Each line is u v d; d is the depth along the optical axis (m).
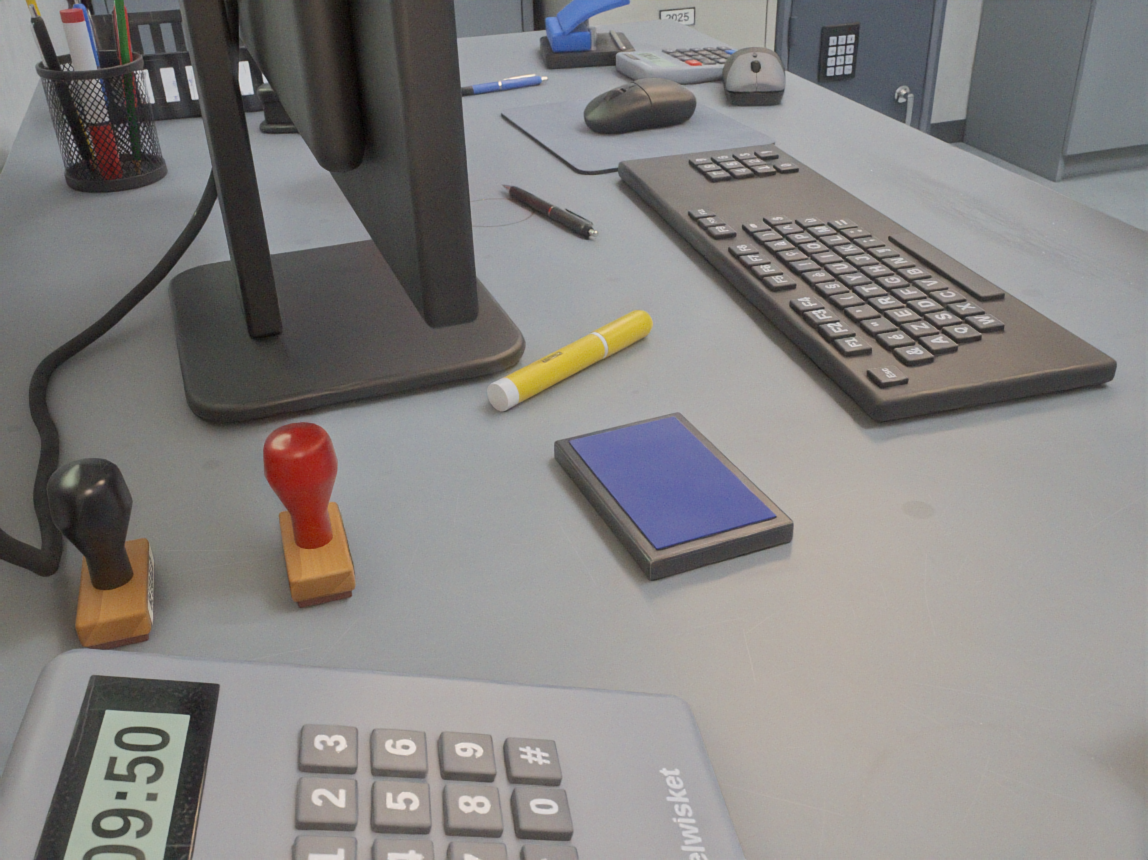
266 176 0.979
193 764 0.307
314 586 0.459
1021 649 0.430
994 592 0.460
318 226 0.865
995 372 0.591
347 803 0.305
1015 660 0.425
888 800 0.370
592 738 0.356
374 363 0.627
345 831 0.301
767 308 0.683
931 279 0.690
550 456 0.562
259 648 0.444
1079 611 0.448
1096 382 0.601
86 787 0.292
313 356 0.637
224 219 0.647
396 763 0.322
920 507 0.514
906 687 0.414
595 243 0.816
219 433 0.592
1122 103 3.090
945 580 0.468
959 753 0.386
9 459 0.576
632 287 0.744
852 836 0.358
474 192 0.925
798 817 0.365
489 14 2.496
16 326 0.719
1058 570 0.471
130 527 0.520
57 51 1.988
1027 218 0.831
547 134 1.054
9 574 0.491
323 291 0.718
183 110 1.150
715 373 0.634
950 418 0.583
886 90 2.880
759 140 1.015
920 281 0.688
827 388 0.615
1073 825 0.360
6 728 0.411
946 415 0.585
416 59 0.381
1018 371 0.591
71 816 0.284
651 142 1.020
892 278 0.693
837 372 0.606
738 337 0.674
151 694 0.326
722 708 0.408
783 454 0.557
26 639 0.454
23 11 1.702
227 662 0.346
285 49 0.485
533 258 0.795
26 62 1.637
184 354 0.645
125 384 0.644
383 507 0.527
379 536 0.507
